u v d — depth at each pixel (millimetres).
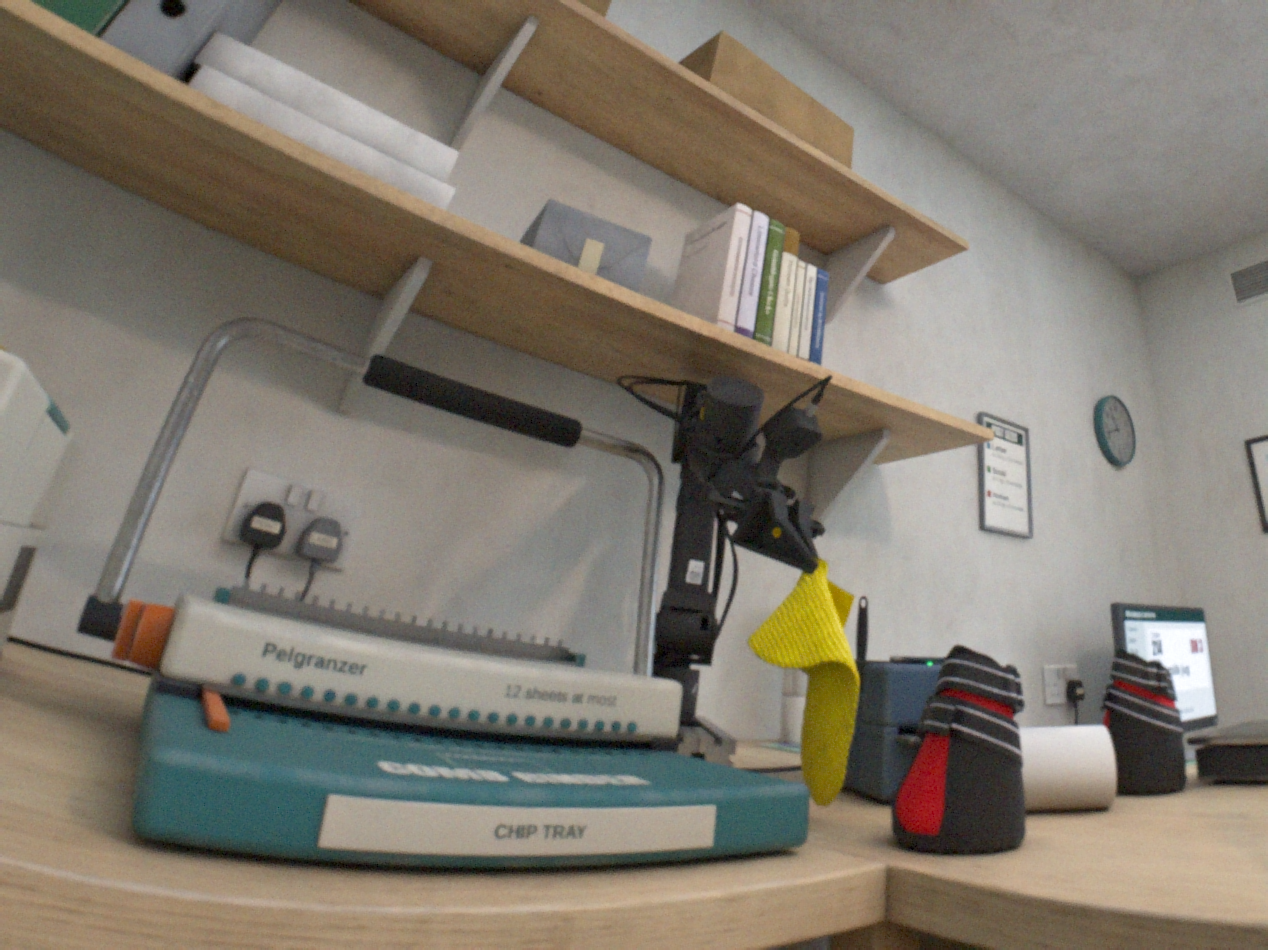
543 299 879
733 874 343
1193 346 2569
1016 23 1819
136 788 213
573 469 1019
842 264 1552
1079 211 2493
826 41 1889
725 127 1263
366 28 1046
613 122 1260
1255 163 2248
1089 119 2104
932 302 1832
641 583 683
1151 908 288
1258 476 2180
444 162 814
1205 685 1687
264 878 208
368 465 820
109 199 705
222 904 178
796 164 1343
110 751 288
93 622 346
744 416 728
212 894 178
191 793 213
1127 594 1927
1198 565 2183
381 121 776
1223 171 2287
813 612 584
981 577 1541
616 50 1117
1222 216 2499
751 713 1036
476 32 1089
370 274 853
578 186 1229
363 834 250
